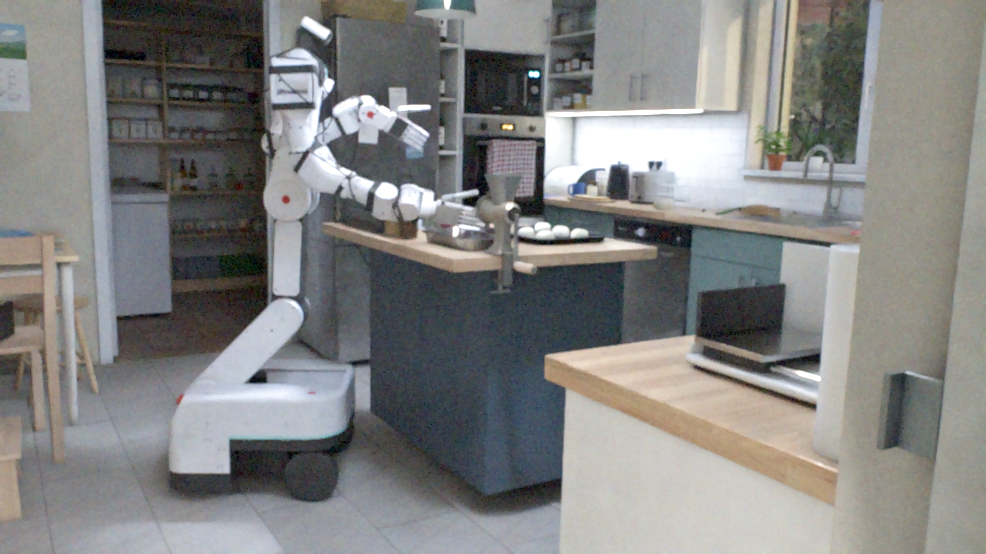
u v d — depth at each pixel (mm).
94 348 4484
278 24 4722
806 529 921
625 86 4913
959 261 586
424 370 3053
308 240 4794
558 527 2727
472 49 4781
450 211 2730
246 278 6867
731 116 4665
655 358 1322
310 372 3150
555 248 2687
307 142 2689
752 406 1088
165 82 6325
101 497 2866
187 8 8338
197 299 6366
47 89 4191
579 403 1269
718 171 4772
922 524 658
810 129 4255
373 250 3393
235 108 6907
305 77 2617
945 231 628
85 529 2632
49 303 3062
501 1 4776
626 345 1404
